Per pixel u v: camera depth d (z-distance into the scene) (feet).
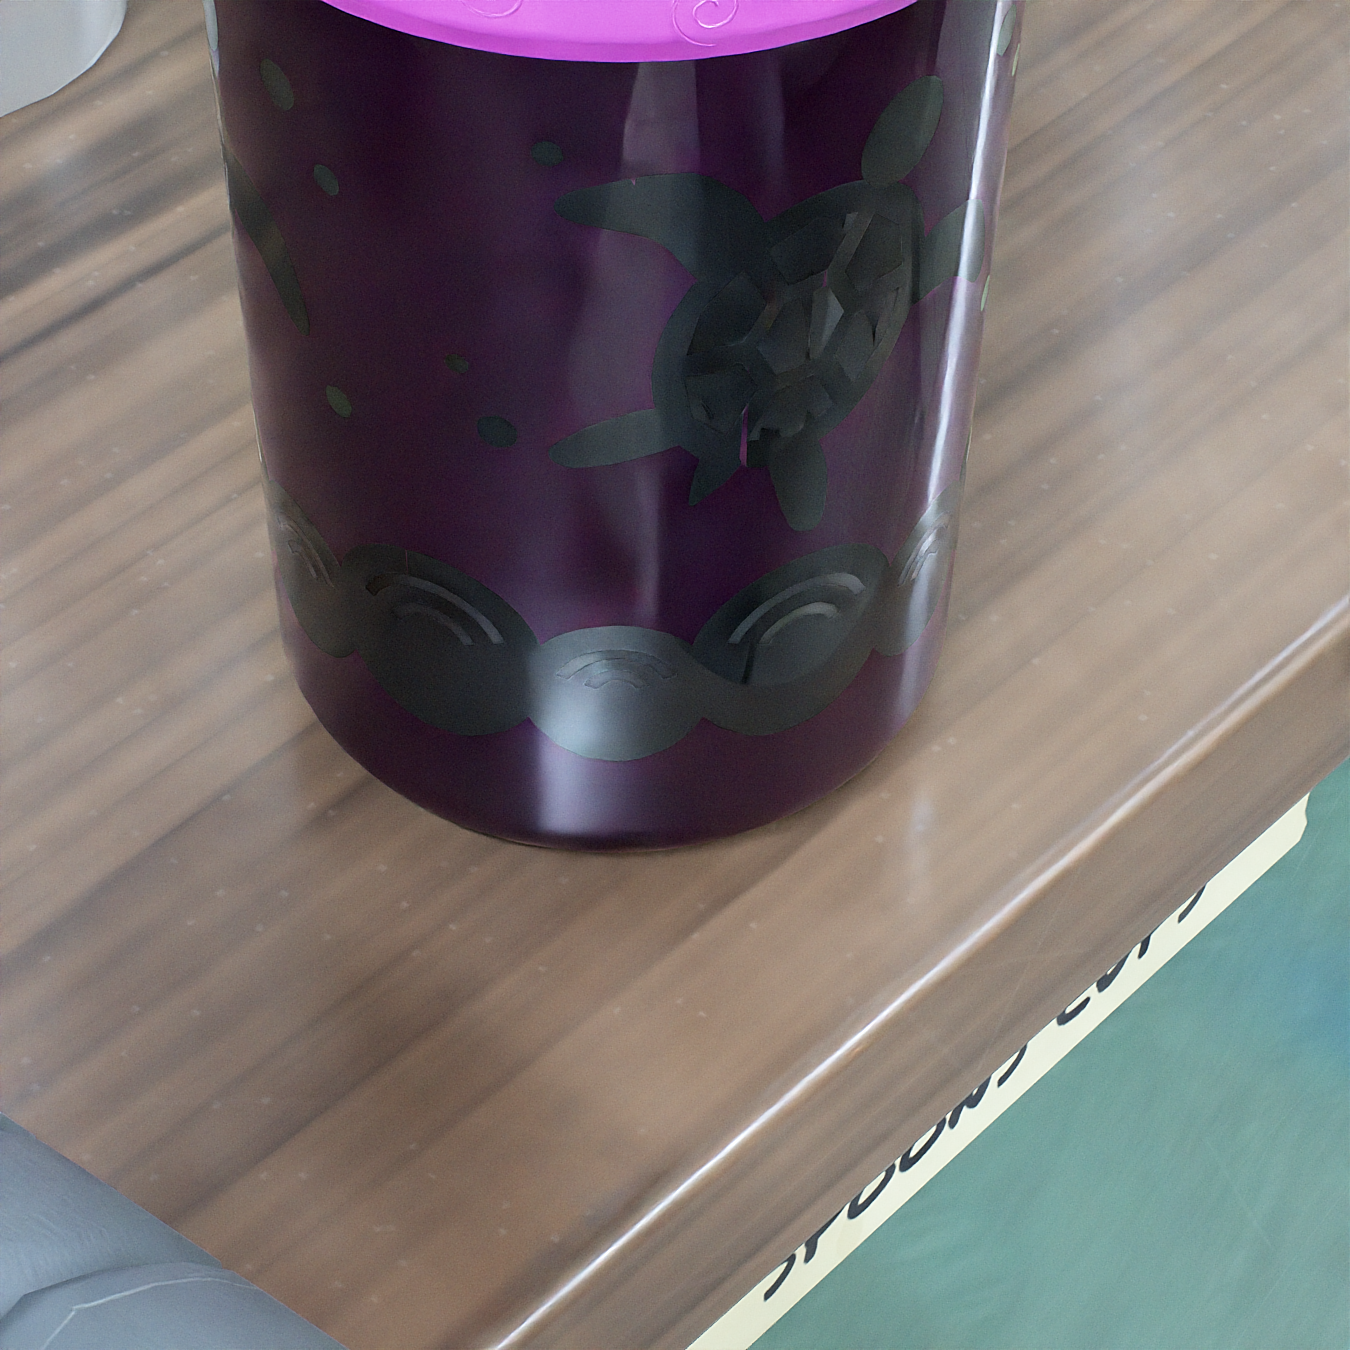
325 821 1.263
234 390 1.420
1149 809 1.287
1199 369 1.439
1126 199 1.514
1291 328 1.457
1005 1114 1.658
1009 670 1.320
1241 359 1.443
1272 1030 1.874
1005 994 1.272
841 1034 1.202
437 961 1.220
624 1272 1.151
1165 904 1.343
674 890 1.243
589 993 1.211
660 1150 1.166
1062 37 1.592
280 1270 1.132
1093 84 1.569
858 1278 1.622
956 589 1.349
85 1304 0.308
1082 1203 1.790
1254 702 1.317
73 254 1.477
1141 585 1.352
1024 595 1.348
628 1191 1.155
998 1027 1.282
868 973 1.219
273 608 1.336
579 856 1.253
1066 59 1.581
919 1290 1.684
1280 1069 1.914
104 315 1.450
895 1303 1.670
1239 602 1.347
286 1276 1.130
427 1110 1.176
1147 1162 1.831
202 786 1.274
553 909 1.236
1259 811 1.368
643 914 1.236
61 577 1.346
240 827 1.260
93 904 1.235
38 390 1.418
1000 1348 1.802
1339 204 1.513
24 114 1.541
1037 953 1.275
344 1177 1.157
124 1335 0.306
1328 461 1.402
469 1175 1.158
